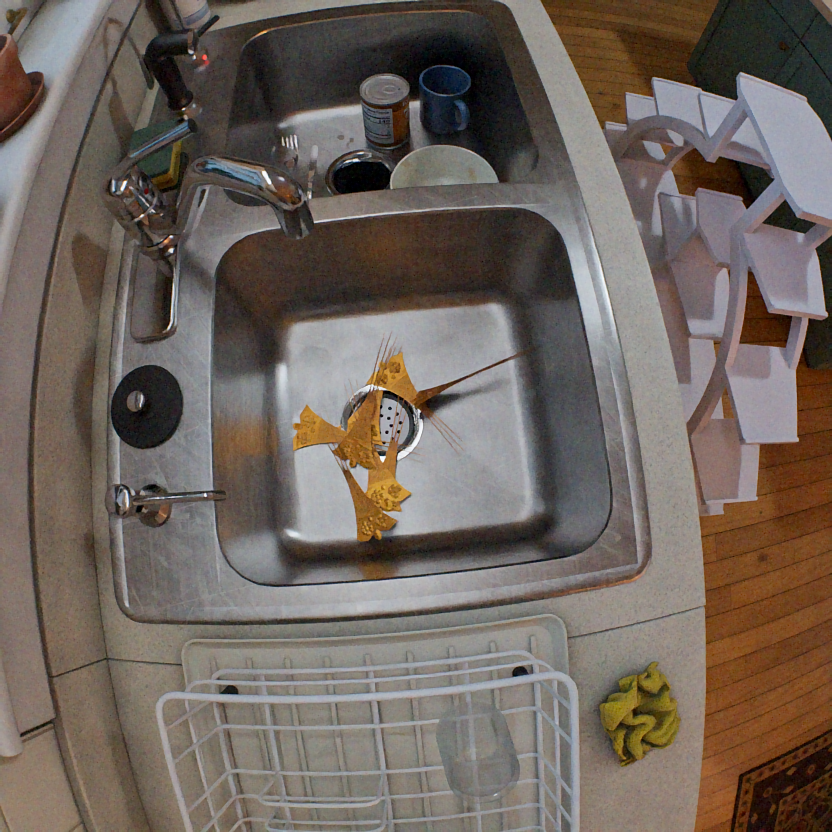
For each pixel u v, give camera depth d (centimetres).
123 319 51.1
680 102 109.3
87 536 45.4
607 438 48.1
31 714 29.8
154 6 55.8
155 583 45.7
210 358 50.1
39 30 37.0
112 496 39.9
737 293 87.2
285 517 65.8
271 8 62.3
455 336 71.1
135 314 50.0
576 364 53.3
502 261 63.7
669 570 45.7
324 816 40.6
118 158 53.7
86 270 48.4
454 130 77.6
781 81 110.4
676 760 41.4
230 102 57.3
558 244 53.6
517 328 70.5
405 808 40.8
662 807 40.2
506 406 69.0
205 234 53.0
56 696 34.0
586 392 51.4
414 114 79.3
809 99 101.8
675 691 43.1
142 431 47.6
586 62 171.3
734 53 128.6
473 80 73.8
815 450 138.9
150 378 48.7
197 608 45.2
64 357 44.2
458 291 70.2
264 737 42.2
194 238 52.9
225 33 60.9
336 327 71.4
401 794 41.2
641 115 129.2
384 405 70.6
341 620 45.0
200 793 41.3
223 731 42.1
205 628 45.1
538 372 65.9
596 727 42.7
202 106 57.0
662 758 41.6
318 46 65.8
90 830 31.0
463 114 70.2
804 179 65.8
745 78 70.9
